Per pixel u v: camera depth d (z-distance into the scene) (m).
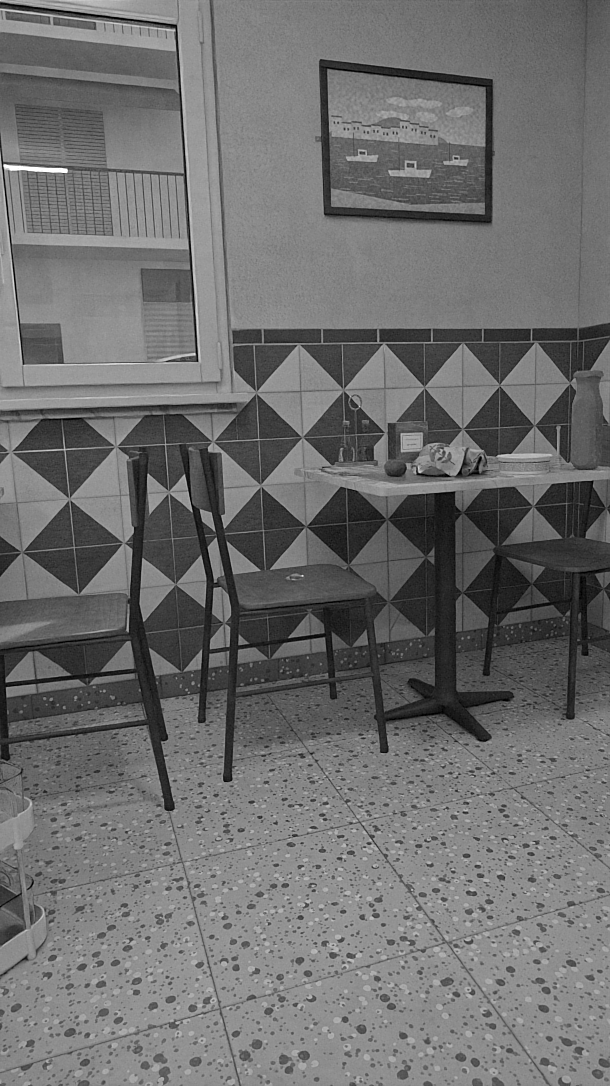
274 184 2.238
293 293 2.310
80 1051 1.069
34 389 2.147
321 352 2.369
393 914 1.332
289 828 1.618
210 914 1.350
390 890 1.398
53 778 1.884
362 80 2.263
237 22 2.131
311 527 2.454
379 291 2.399
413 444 2.247
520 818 1.623
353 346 2.400
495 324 2.552
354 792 1.759
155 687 2.035
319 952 1.246
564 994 1.138
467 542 2.656
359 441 2.460
